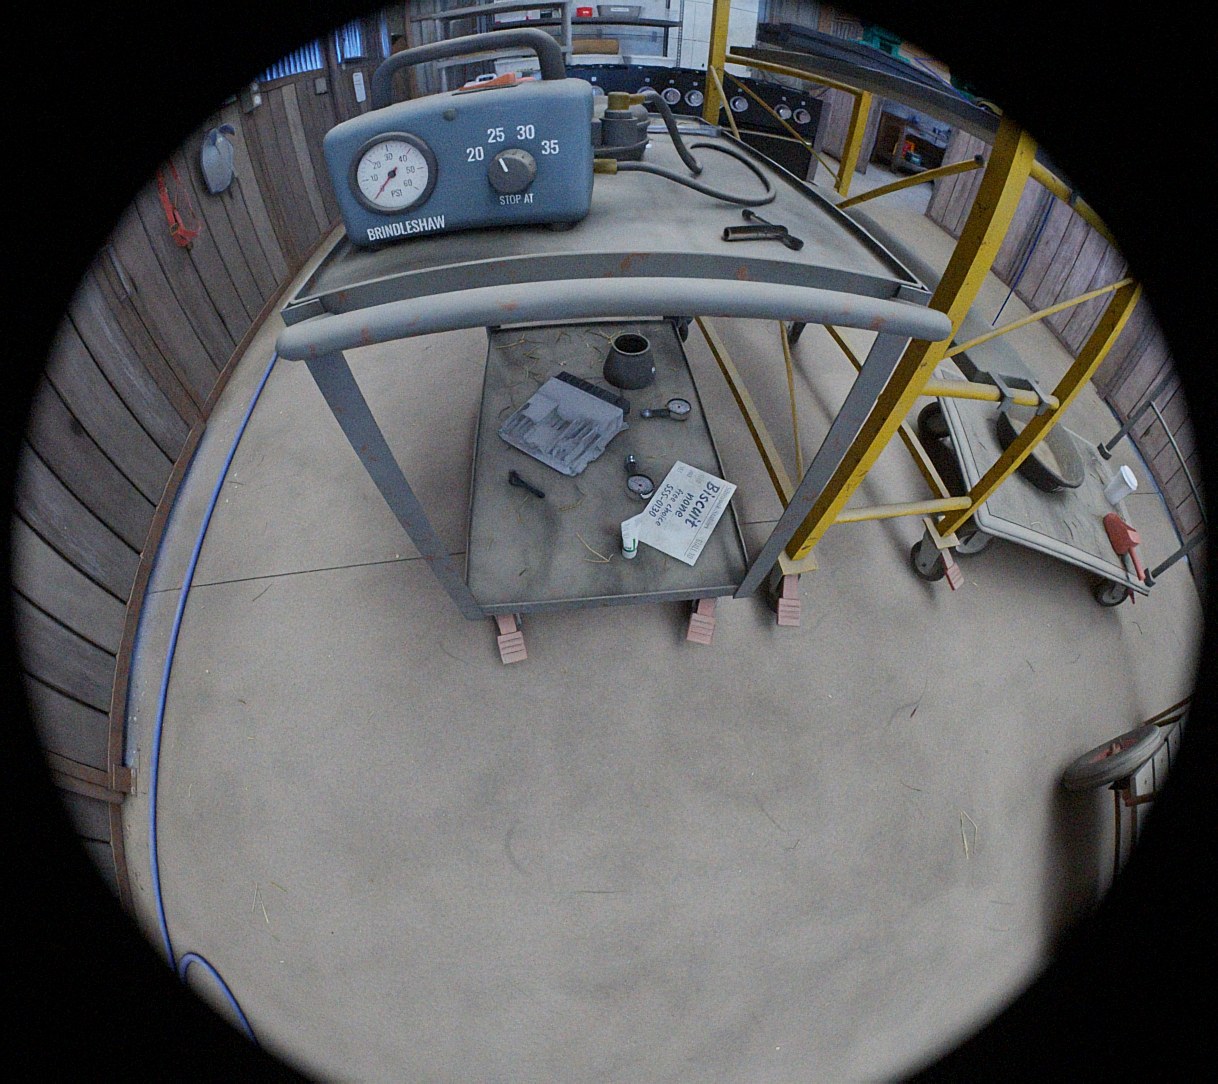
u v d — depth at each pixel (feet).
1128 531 2.375
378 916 2.096
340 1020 1.623
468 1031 1.740
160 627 2.910
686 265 0.901
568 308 0.706
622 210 1.101
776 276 0.925
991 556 3.394
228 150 2.744
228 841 2.170
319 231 6.397
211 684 2.727
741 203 1.155
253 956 1.741
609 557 2.650
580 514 2.800
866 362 1.147
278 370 4.510
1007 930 1.806
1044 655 2.917
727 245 0.997
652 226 1.040
